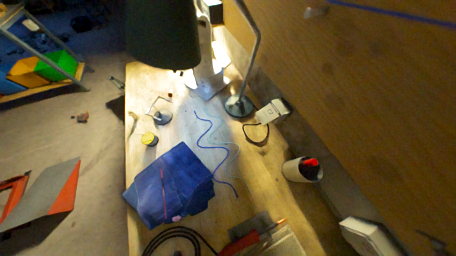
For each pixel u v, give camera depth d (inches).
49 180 40.69
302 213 13.99
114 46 86.93
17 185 40.35
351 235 10.35
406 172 6.63
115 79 48.38
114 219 37.73
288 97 13.66
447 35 4.32
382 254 8.44
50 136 52.12
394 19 5.33
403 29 5.20
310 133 13.47
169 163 16.43
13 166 45.75
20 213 33.33
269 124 19.80
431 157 5.63
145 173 16.11
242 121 20.12
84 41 91.73
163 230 13.36
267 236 13.04
